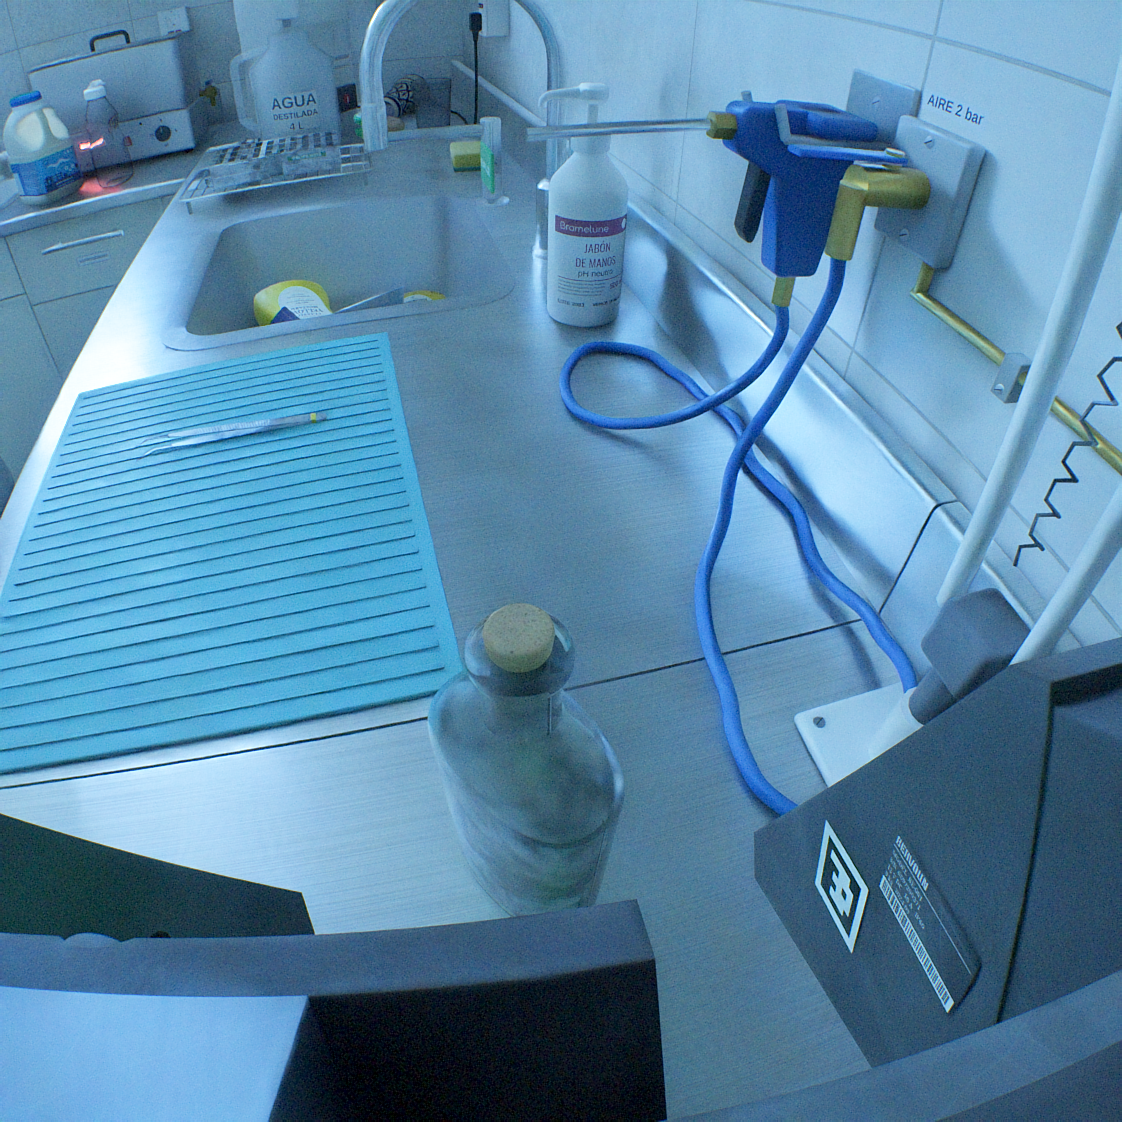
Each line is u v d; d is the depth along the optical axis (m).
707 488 0.478
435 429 0.519
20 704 0.332
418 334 0.624
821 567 0.415
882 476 0.376
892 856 0.072
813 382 0.424
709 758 0.336
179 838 0.294
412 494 0.461
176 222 0.897
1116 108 0.124
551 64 0.608
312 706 0.346
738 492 0.477
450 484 0.475
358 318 0.645
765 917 0.280
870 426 0.384
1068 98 0.225
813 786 0.324
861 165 0.303
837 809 0.088
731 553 0.435
